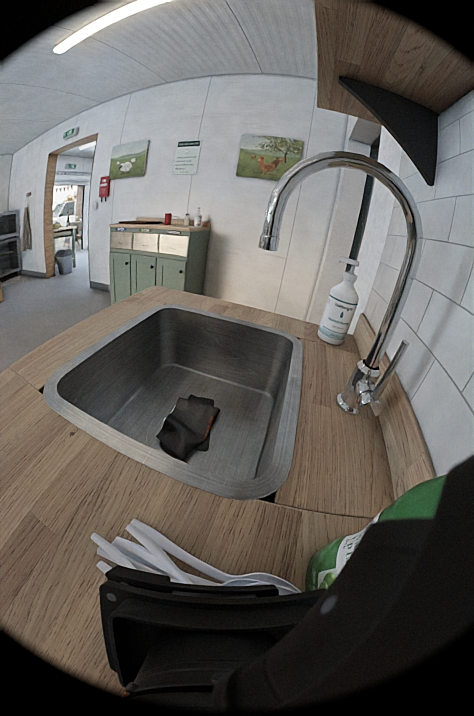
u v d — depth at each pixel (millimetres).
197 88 1488
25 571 72
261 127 1642
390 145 435
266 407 582
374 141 1182
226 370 634
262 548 161
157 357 619
